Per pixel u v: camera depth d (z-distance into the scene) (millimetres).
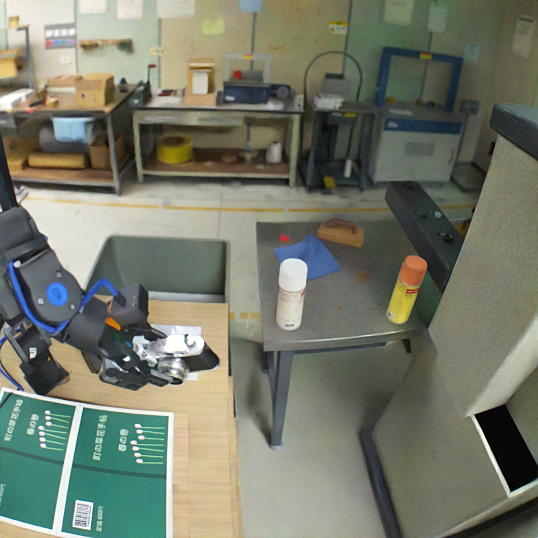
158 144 3277
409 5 3400
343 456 1212
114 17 3060
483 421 994
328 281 1081
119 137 3177
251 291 2157
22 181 2912
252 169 3331
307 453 1222
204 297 1648
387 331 904
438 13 3464
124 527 349
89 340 352
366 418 1400
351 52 3530
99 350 361
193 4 3138
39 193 2784
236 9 3220
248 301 2075
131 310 363
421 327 917
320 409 1443
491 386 612
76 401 582
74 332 341
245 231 2728
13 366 602
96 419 538
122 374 357
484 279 693
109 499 390
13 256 285
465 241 782
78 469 424
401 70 3670
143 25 3142
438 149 3442
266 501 995
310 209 3100
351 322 931
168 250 1566
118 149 3143
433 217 1069
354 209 3157
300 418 1390
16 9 2810
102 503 378
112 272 1485
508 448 870
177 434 567
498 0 3471
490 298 663
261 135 3753
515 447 867
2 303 517
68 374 634
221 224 2776
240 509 823
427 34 3546
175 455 522
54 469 405
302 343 866
